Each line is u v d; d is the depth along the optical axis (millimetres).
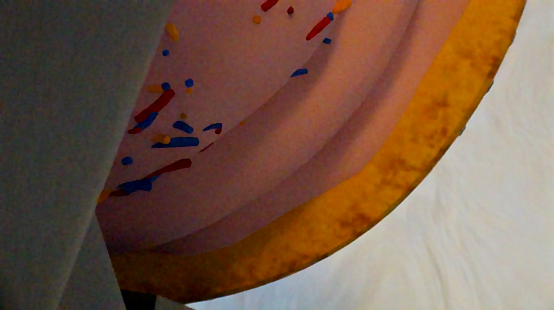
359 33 83
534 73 237
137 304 58
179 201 85
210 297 93
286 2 76
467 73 90
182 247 93
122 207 85
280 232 92
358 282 205
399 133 91
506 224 221
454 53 90
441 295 210
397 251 210
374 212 91
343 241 91
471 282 214
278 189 90
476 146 225
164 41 76
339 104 85
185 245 92
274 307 197
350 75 84
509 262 218
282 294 198
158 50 76
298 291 200
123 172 80
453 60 90
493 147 227
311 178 90
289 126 84
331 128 86
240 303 195
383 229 210
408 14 85
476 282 214
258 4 76
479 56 90
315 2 78
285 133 84
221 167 84
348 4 80
